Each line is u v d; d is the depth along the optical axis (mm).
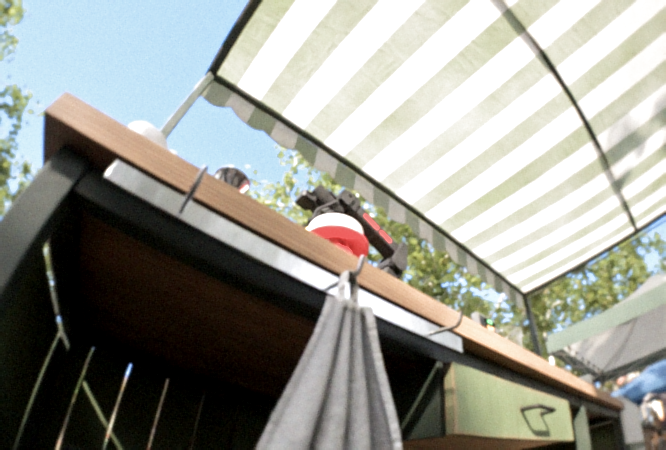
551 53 1377
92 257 449
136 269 455
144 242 327
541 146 1814
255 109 1817
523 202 2136
